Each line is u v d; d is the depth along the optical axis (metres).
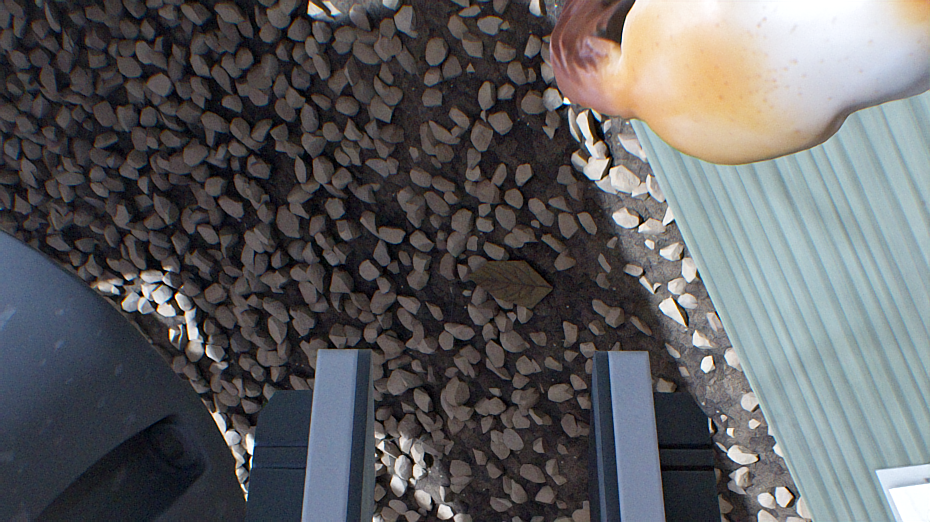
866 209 0.631
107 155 1.859
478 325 1.781
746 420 1.704
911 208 0.624
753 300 0.668
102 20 1.772
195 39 1.736
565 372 1.762
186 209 1.861
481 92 1.635
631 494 0.254
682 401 0.274
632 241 1.653
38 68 1.855
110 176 1.866
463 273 1.744
